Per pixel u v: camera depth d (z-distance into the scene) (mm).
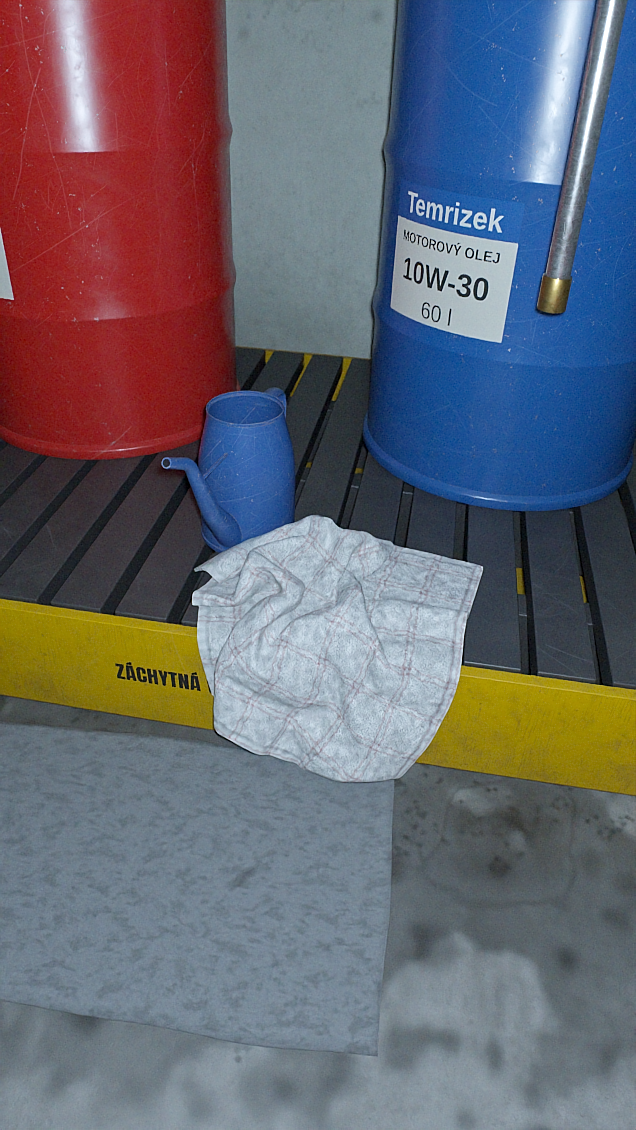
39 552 881
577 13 673
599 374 884
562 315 836
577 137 618
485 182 779
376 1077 587
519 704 757
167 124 863
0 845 737
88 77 796
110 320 949
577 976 654
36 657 844
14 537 903
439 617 776
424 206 843
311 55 1152
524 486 968
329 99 1183
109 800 785
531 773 814
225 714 782
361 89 1167
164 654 804
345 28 1123
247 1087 578
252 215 1309
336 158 1233
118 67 802
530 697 749
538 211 778
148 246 923
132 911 689
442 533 938
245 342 1449
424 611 779
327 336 1414
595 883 726
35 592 822
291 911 694
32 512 948
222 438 808
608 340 863
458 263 841
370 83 1160
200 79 875
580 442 940
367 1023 617
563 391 892
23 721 868
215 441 814
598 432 941
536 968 659
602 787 808
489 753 806
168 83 842
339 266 1335
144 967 648
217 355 1091
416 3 765
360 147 1217
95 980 637
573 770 800
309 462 1350
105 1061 588
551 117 726
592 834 771
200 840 751
